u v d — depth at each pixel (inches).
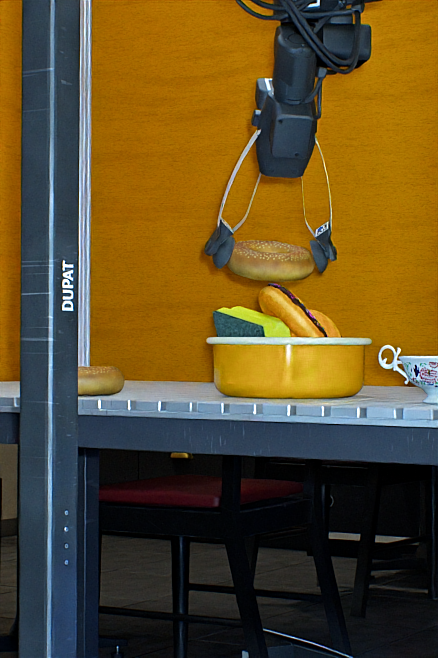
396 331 95.55
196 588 155.56
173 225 104.23
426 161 94.58
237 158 101.64
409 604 192.46
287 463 192.63
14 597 196.16
